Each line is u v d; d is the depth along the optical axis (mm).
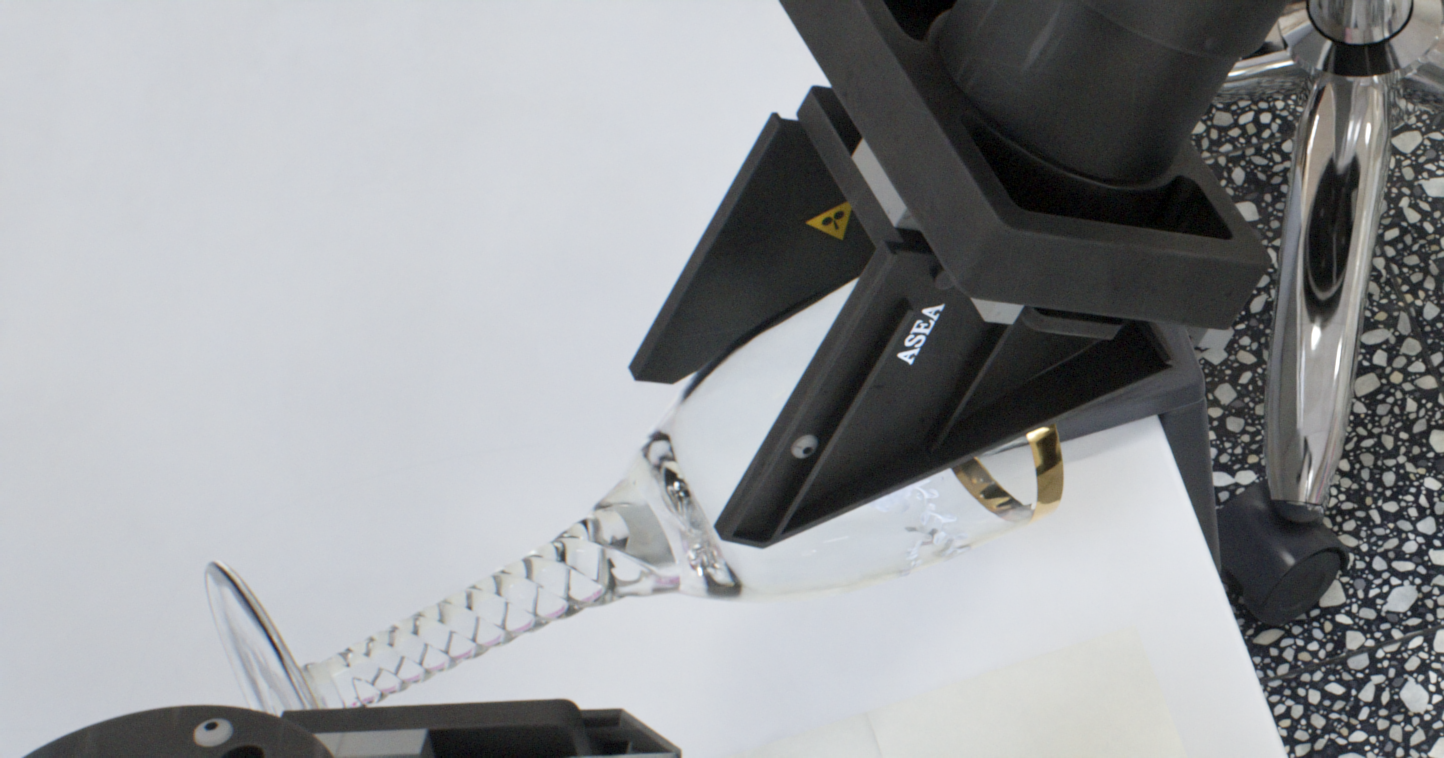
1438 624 1973
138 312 1155
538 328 1151
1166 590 1104
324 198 1176
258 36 1208
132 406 1138
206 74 1201
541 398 1138
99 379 1143
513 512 1119
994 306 825
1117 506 1118
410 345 1148
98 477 1126
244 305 1156
